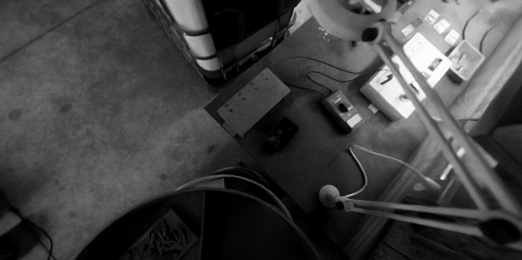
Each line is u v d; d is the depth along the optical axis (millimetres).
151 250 318
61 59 1494
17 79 1434
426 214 461
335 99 624
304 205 586
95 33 1560
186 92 1542
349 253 523
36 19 1534
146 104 1493
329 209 591
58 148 1372
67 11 1572
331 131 640
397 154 648
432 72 650
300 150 618
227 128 605
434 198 427
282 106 640
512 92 233
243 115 544
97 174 1366
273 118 629
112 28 1583
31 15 1536
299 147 619
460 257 332
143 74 1535
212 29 848
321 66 683
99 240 289
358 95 676
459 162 210
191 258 343
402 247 442
